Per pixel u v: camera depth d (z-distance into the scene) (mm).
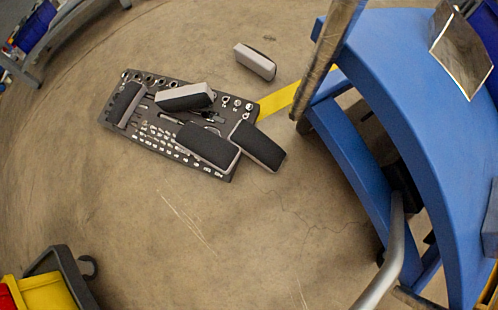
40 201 374
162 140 393
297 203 402
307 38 513
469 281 84
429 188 127
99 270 345
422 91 134
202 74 473
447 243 113
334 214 396
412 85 134
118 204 391
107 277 342
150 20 542
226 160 323
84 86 475
